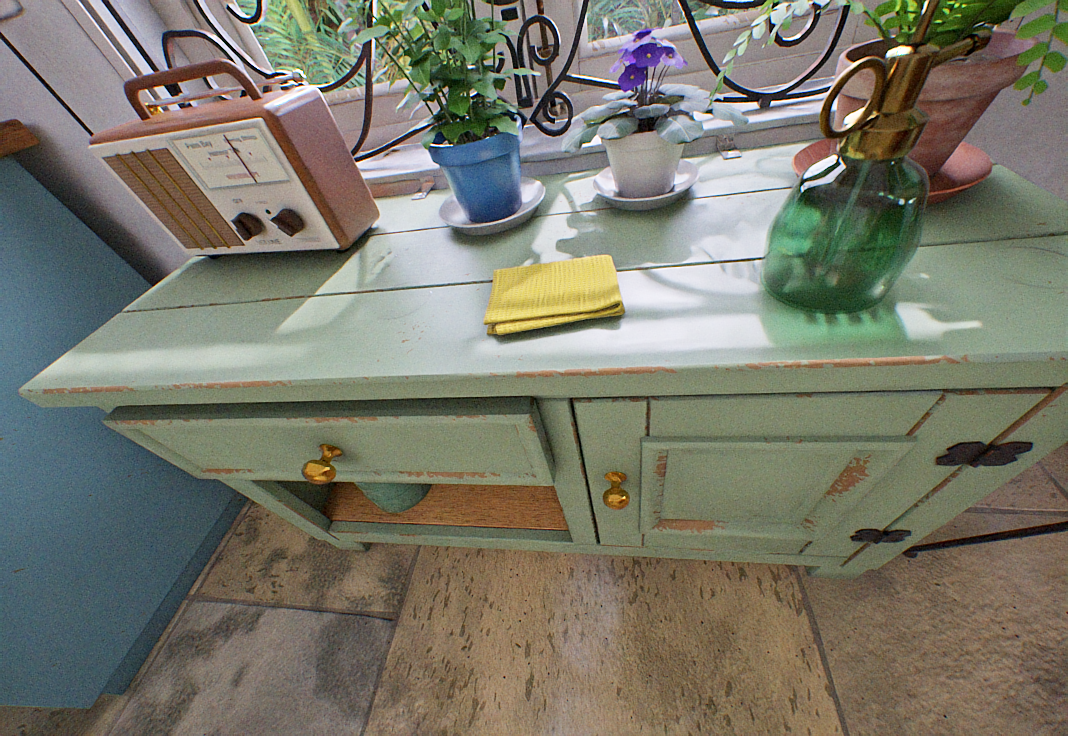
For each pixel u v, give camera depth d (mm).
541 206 499
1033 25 225
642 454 404
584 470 466
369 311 397
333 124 452
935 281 295
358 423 374
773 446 366
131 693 710
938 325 266
